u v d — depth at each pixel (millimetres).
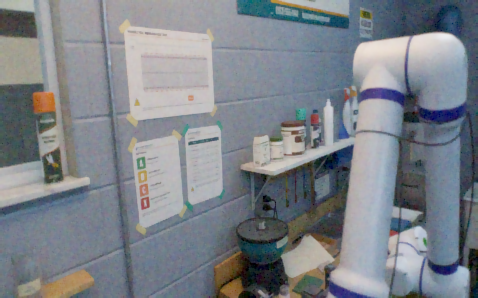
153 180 1334
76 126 1107
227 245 1677
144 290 1340
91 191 1160
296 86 2034
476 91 2971
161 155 1353
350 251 843
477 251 3073
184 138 1435
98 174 1172
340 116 2240
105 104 1175
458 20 2876
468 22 2950
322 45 2223
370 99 874
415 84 833
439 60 782
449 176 879
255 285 1349
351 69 2559
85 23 1106
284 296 1360
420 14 3211
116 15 1183
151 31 1286
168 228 1408
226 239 1670
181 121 1418
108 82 1177
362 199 843
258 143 1623
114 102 1179
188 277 1503
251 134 1756
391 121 848
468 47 2972
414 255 1094
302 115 1900
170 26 1349
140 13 1249
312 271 1707
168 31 1341
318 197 2310
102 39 1152
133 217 1282
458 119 816
